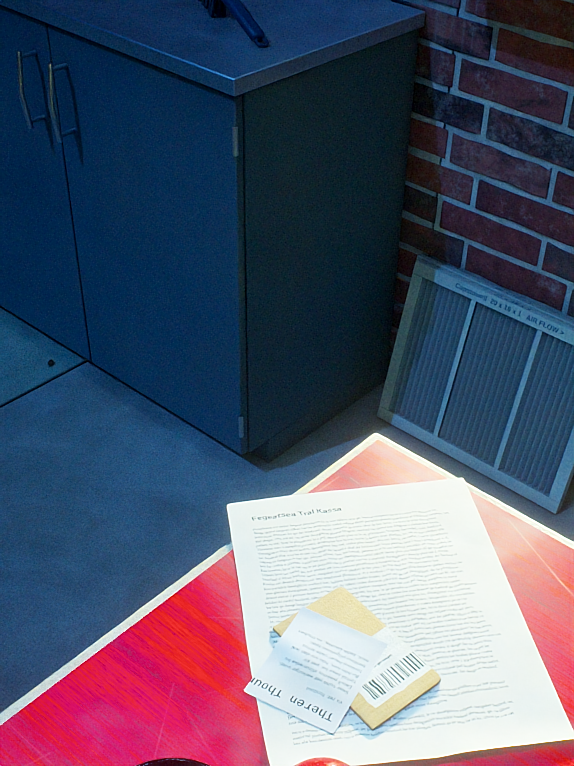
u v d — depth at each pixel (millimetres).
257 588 813
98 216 2121
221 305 1991
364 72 1939
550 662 772
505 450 2249
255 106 1745
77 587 1983
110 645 763
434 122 2106
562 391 2135
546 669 766
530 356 2143
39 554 2045
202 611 793
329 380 2341
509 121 1986
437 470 939
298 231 1997
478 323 2203
